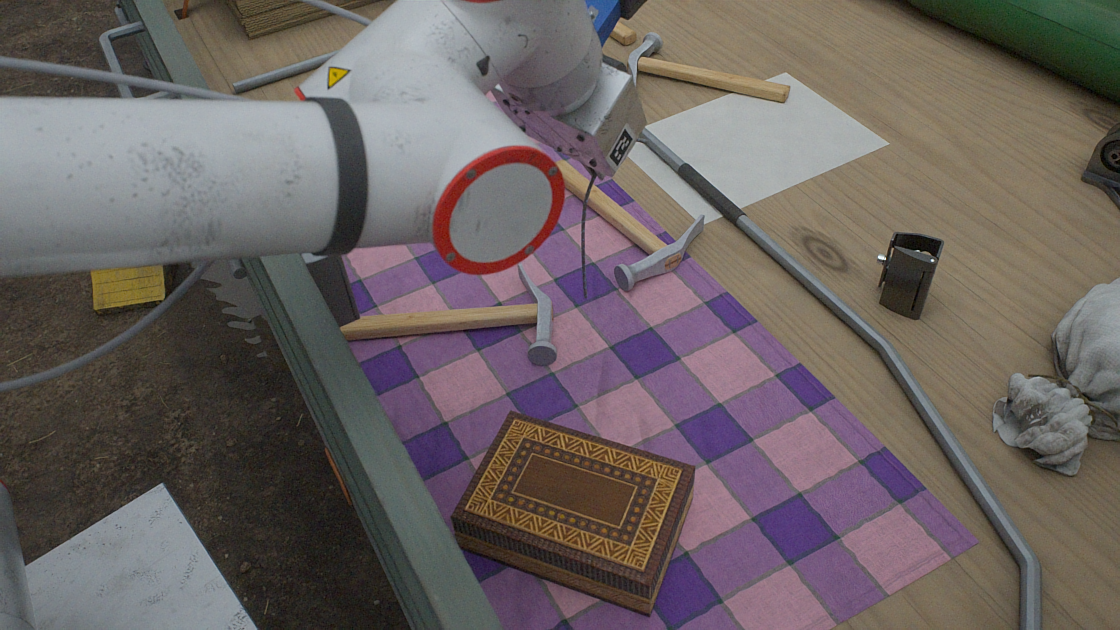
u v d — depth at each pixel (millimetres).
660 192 1153
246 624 793
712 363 950
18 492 1549
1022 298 990
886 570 778
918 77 1301
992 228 1071
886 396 908
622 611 766
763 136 1223
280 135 426
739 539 807
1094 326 857
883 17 1423
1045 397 843
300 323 597
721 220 1109
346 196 441
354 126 447
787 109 1263
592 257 1075
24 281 1928
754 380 931
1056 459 820
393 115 468
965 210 1096
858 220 1094
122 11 1581
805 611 757
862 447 867
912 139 1200
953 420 883
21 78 2522
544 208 507
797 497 833
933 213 1095
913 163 1164
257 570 1420
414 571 475
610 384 939
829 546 797
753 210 1118
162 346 1769
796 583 775
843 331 972
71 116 383
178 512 877
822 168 1168
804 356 951
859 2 1460
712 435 887
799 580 776
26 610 643
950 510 815
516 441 826
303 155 429
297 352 761
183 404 1664
